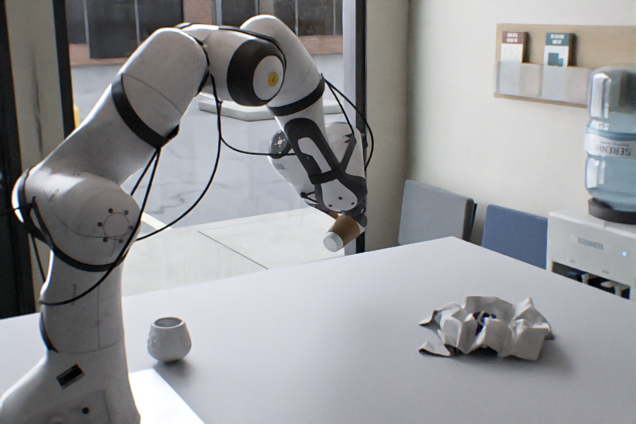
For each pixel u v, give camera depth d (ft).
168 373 4.743
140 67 3.811
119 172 3.939
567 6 8.661
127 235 3.550
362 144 5.835
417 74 10.918
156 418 4.125
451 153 10.554
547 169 9.208
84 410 3.770
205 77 4.091
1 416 3.799
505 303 5.375
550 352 4.976
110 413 3.845
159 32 3.918
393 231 11.512
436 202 10.322
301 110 4.633
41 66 8.567
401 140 11.270
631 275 6.783
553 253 7.480
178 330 4.810
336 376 4.684
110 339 3.854
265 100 4.119
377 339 5.195
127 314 5.659
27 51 8.464
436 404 4.345
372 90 10.849
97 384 3.824
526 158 9.456
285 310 5.704
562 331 5.292
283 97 4.581
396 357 4.927
